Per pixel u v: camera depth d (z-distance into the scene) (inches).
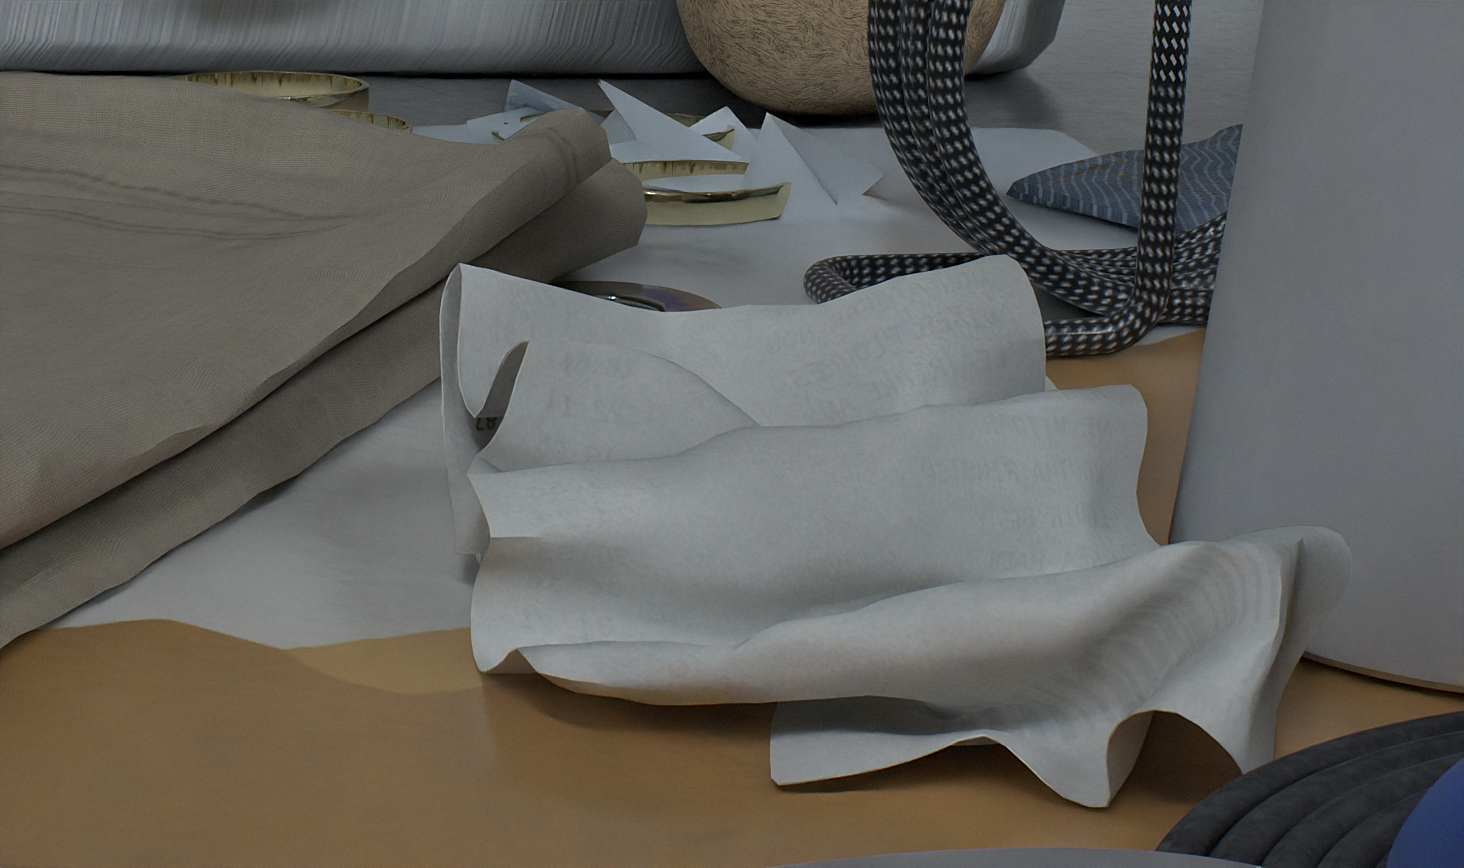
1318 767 10.58
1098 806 11.07
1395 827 10.10
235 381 13.41
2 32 21.41
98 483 12.61
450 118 21.03
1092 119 21.79
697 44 21.11
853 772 11.12
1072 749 11.43
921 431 12.63
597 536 12.08
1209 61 23.82
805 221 18.61
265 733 11.48
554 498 12.14
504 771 11.26
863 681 11.27
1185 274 17.13
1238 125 21.17
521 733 11.59
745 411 13.66
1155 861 7.15
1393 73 12.15
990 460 12.76
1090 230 18.80
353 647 12.30
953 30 16.39
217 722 11.55
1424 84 12.07
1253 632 10.89
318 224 16.70
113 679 11.88
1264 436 12.57
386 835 10.72
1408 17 12.11
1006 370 13.50
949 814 11.06
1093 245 18.47
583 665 11.46
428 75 22.23
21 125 18.16
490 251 15.95
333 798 10.98
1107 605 11.10
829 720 11.71
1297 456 12.43
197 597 12.71
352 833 10.73
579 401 12.78
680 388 12.88
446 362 13.00
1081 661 11.26
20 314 14.90
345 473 14.21
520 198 15.62
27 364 14.01
